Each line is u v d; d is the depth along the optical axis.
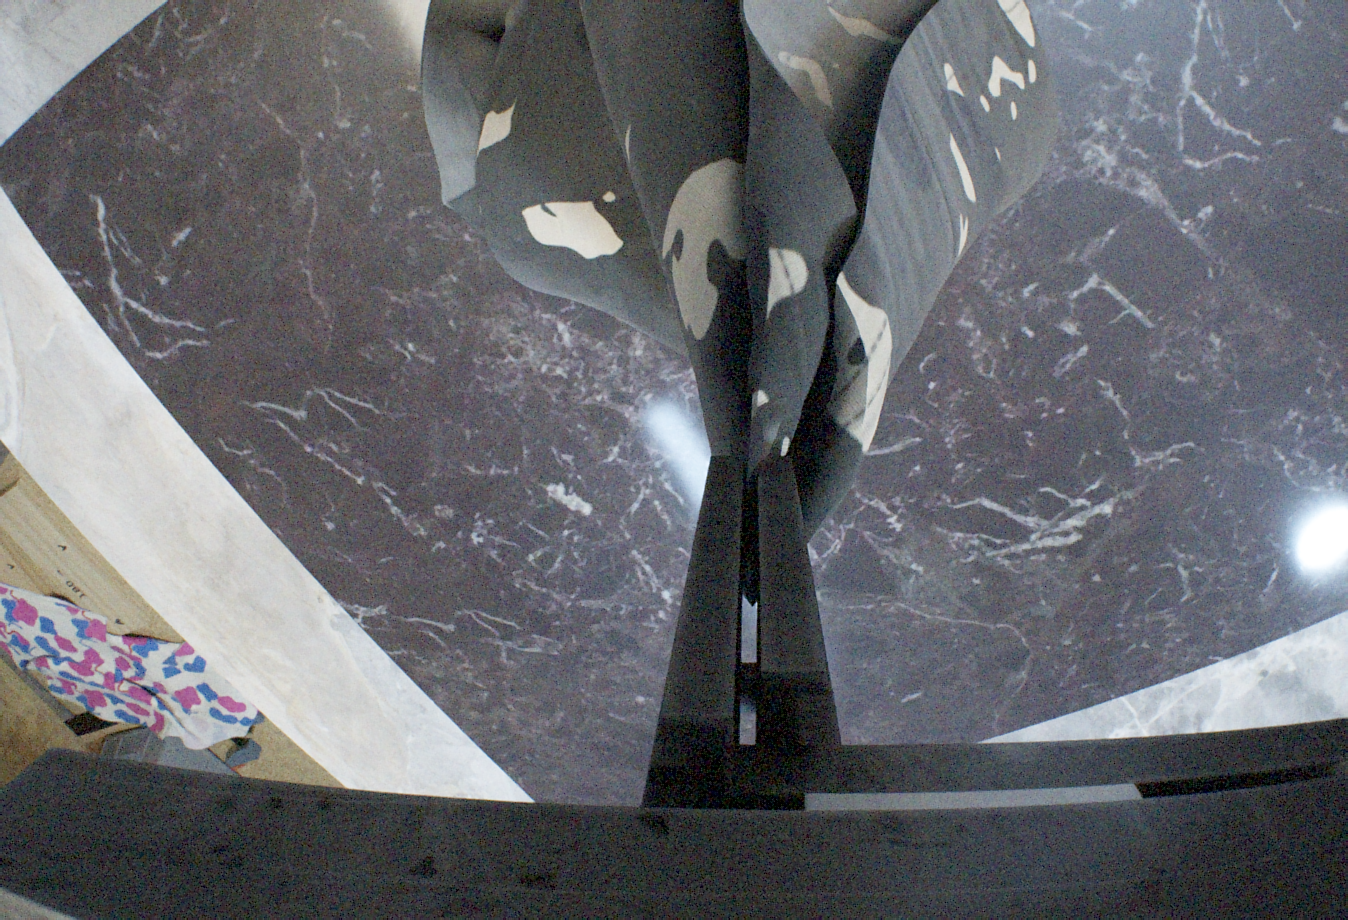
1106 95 0.351
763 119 0.161
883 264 0.157
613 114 0.212
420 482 0.470
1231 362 0.423
